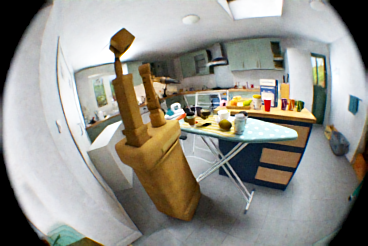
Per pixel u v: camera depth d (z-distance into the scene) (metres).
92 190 0.481
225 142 1.112
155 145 0.550
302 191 0.597
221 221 0.739
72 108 0.905
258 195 0.877
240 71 2.630
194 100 3.381
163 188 0.594
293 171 0.659
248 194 0.878
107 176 1.113
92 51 1.177
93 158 0.987
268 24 1.062
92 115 2.096
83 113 1.889
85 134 1.399
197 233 0.664
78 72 1.582
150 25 1.184
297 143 0.593
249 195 0.876
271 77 2.125
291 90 1.469
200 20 1.266
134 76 2.630
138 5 0.643
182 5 0.827
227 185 1.154
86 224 0.288
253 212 0.714
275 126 0.577
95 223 0.349
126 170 1.384
